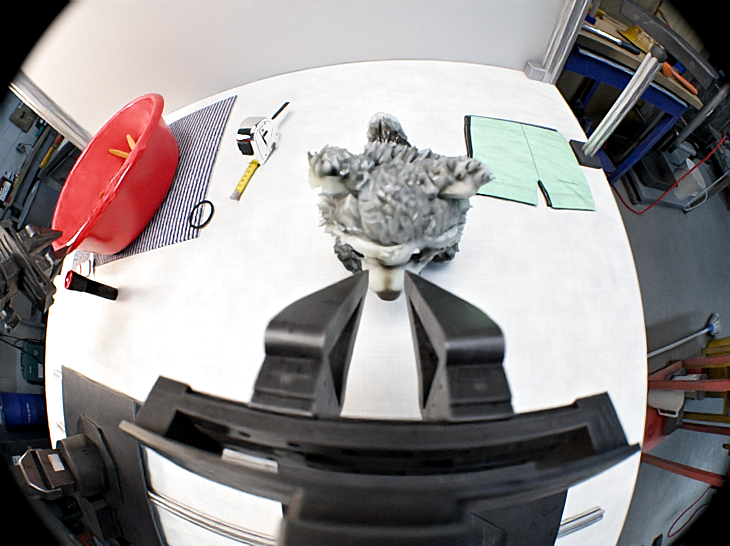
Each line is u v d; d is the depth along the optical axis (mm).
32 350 1058
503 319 303
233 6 282
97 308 367
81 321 365
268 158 403
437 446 53
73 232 329
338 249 306
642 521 549
